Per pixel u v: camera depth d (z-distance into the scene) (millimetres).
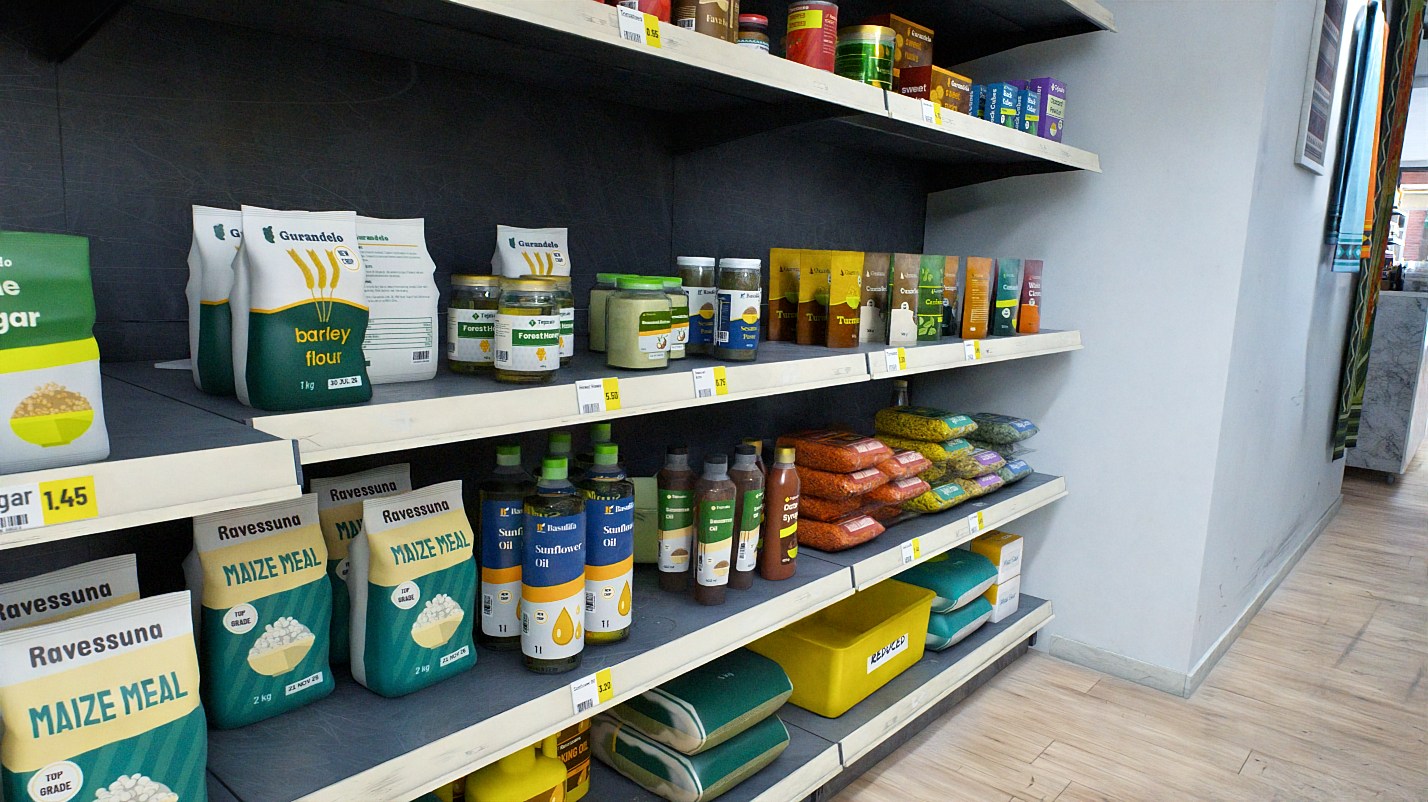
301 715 1036
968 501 2075
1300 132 2337
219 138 1161
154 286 1129
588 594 1233
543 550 1129
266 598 1008
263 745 972
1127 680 2324
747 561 1460
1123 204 2233
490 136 1459
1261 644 2585
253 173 1197
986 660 2102
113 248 1090
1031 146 1907
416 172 1371
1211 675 2374
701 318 1410
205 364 909
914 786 1818
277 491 702
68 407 625
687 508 1427
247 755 952
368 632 1081
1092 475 2343
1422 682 2385
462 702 1080
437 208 1406
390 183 1342
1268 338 2426
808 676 1756
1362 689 2331
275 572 1011
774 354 1494
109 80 1064
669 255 1801
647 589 1460
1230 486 2320
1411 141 9750
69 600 813
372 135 1312
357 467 1365
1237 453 2329
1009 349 1965
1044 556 2446
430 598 1096
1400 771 1950
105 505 622
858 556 1664
